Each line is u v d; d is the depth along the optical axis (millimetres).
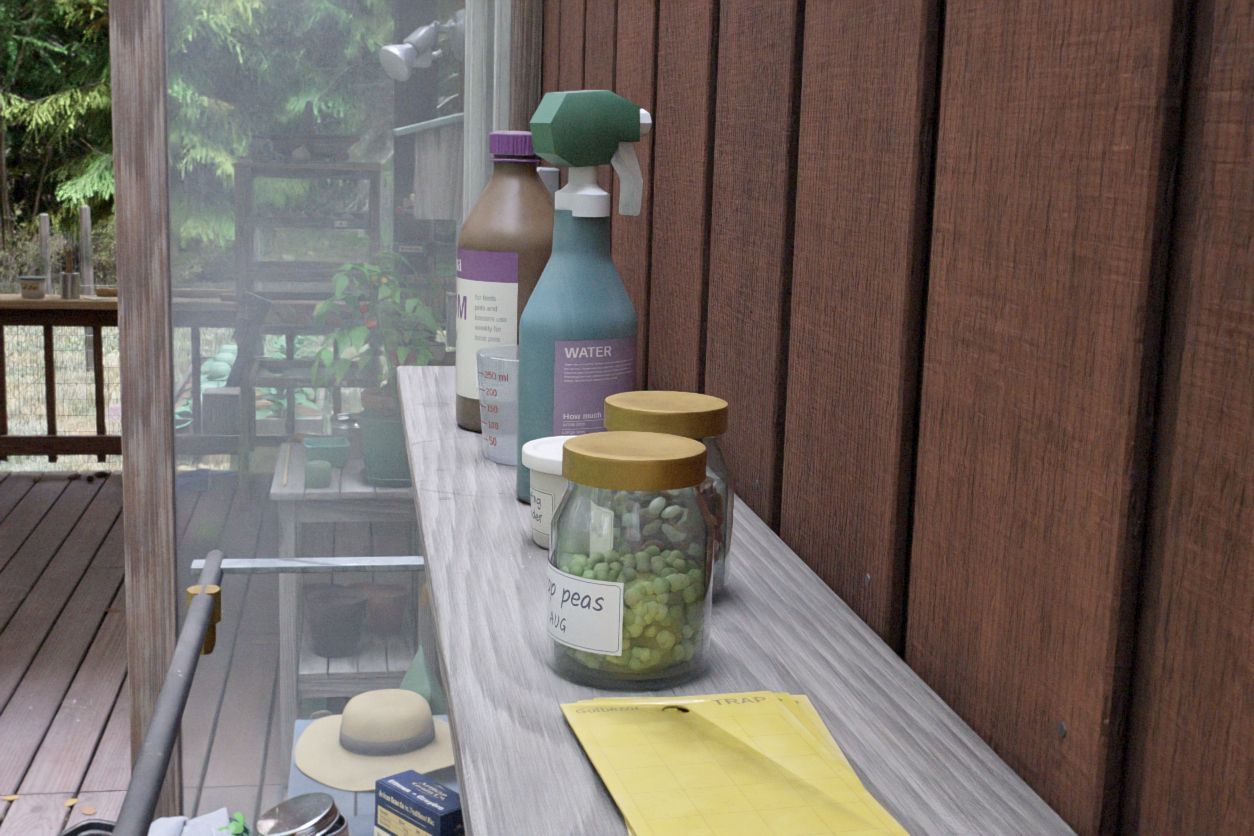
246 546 6126
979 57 646
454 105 27703
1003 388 623
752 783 573
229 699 4525
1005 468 621
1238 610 458
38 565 5786
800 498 907
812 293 882
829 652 734
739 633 758
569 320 973
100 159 24142
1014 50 612
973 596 653
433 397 1372
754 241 1013
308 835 1646
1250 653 452
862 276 795
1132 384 520
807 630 766
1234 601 460
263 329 6554
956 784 590
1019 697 608
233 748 4178
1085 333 552
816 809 553
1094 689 546
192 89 24870
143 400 2147
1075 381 560
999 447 627
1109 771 543
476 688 673
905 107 732
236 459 10844
